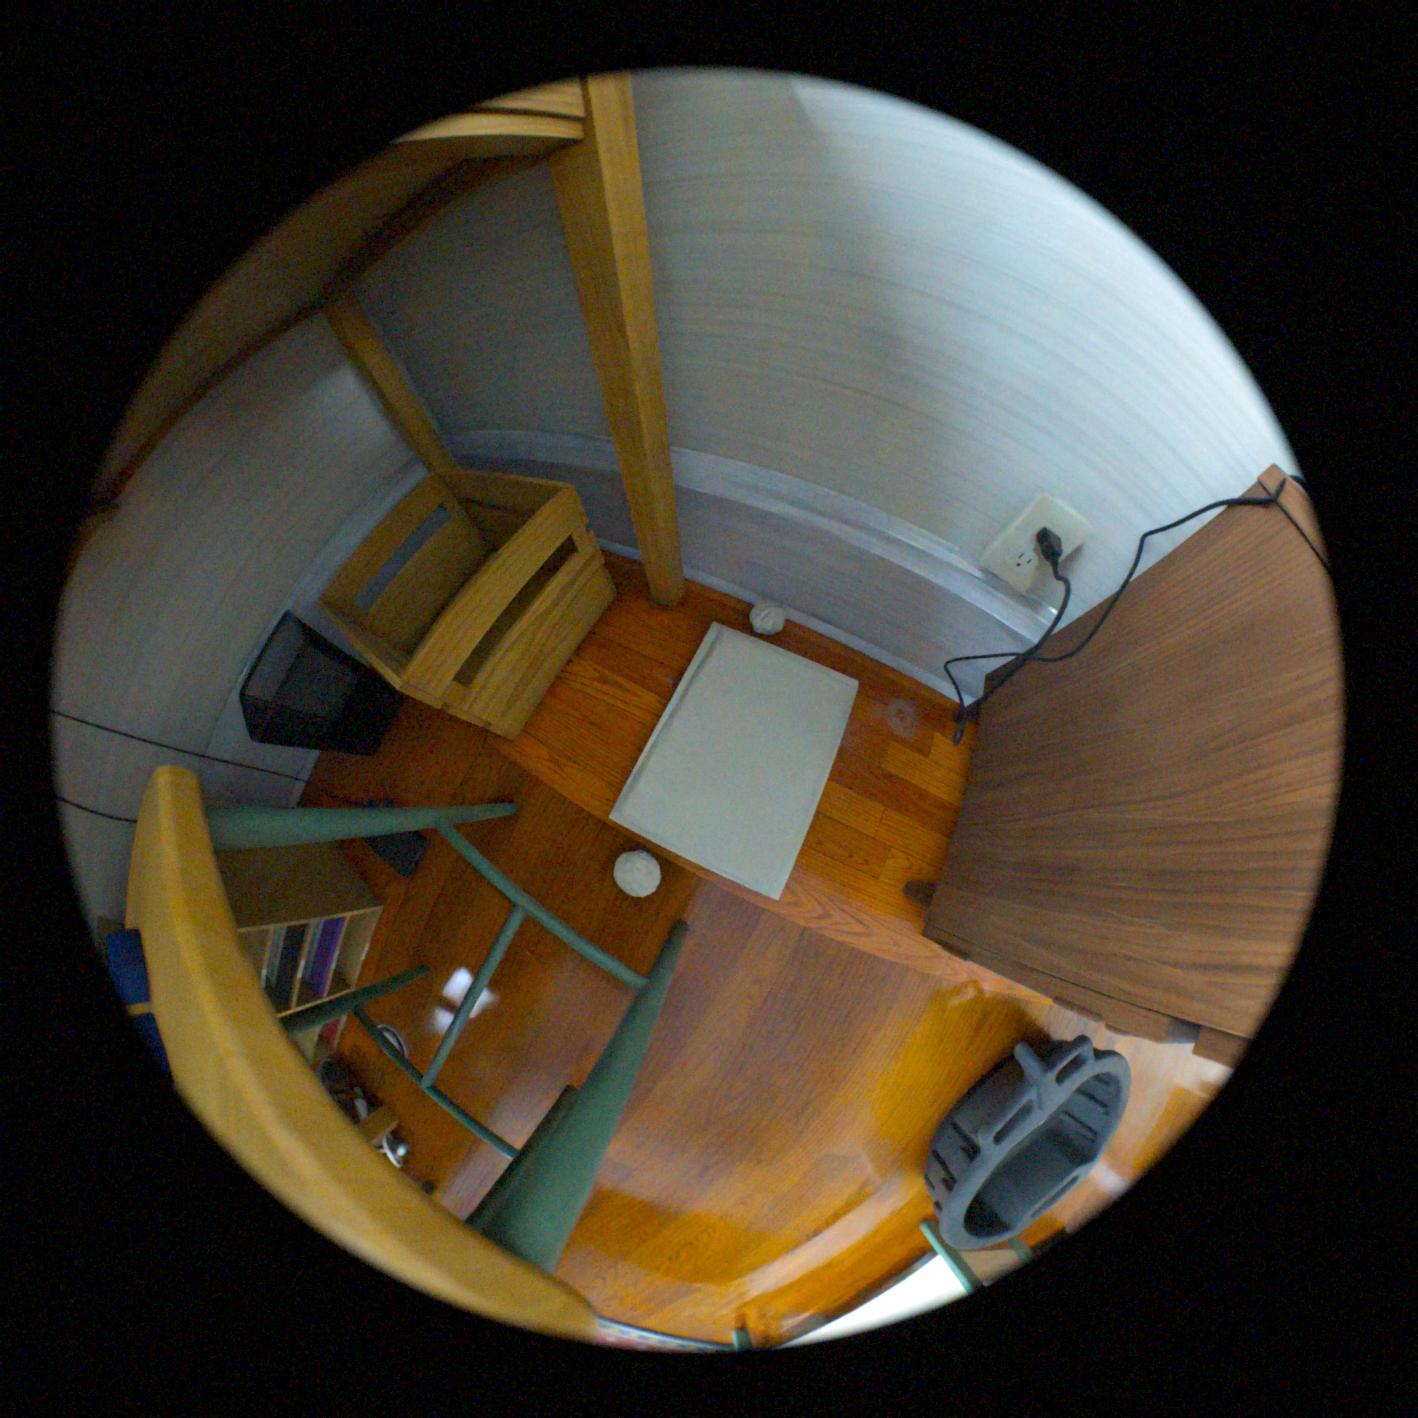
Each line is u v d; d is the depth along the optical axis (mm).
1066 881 164
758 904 421
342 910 327
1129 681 161
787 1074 324
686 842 426
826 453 301
